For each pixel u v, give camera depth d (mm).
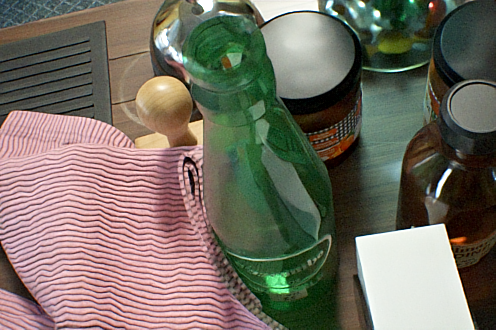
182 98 348
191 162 297
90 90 445
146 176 383
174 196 379
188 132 382
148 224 375
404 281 261
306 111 328
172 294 361
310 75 331
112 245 359
